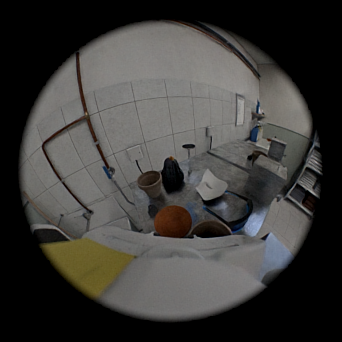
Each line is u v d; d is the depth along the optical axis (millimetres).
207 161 607
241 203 304
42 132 172
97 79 238
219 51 358
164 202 387
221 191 352
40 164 212
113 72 257
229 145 795
